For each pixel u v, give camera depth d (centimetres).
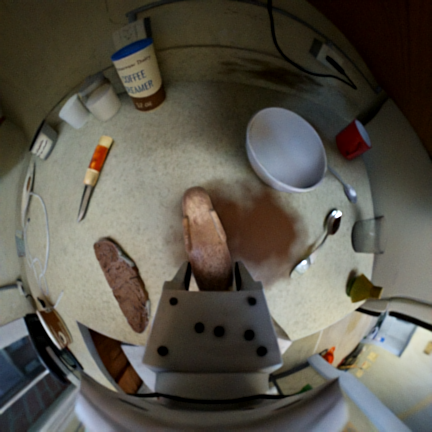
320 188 26.0
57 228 23.5
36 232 22.8
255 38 15.8
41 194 24.3
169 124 26.8
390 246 17.5
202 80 28.6
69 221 23.8
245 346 6.4
